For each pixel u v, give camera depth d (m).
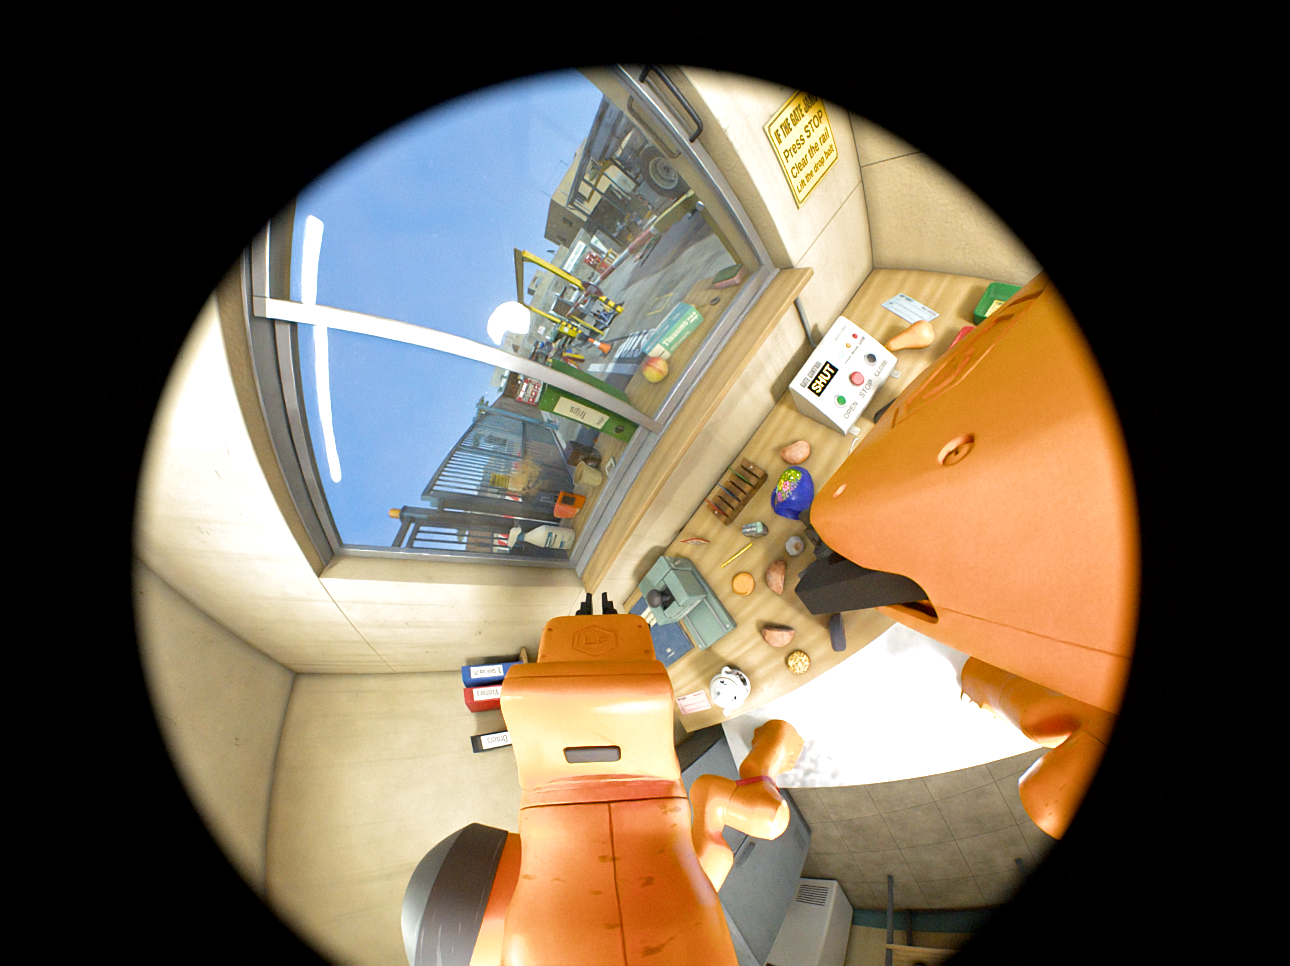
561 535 0.860
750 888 0.316
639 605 0.932
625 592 0.983
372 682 0.557
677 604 0.610
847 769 0.323
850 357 0.254
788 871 0.376
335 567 0.290
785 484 0.427
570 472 3.454
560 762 0.061
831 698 0.426
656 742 0.066
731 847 0.473
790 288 0.203
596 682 0.066
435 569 0.510
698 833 0.249
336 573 0.286
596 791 0.057
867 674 0.363
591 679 0.067
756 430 0.566
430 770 0.490
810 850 0.524
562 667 0.071
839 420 0.338
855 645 0.344
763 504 0.559
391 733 0.485
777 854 0.453
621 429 0.658
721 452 0.591
